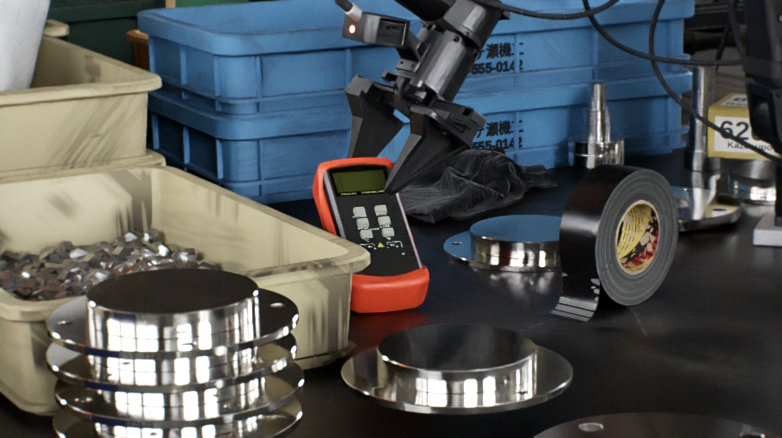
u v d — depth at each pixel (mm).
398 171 1578
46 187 1674
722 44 6140
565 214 1521
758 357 1402
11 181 1667
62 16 2643
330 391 1337
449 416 1279
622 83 2125
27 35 1844
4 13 1803
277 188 1956
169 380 1130
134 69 1799
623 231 1587
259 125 1918
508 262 1674
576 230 1511
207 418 1130
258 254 1536
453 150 1590
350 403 1310
